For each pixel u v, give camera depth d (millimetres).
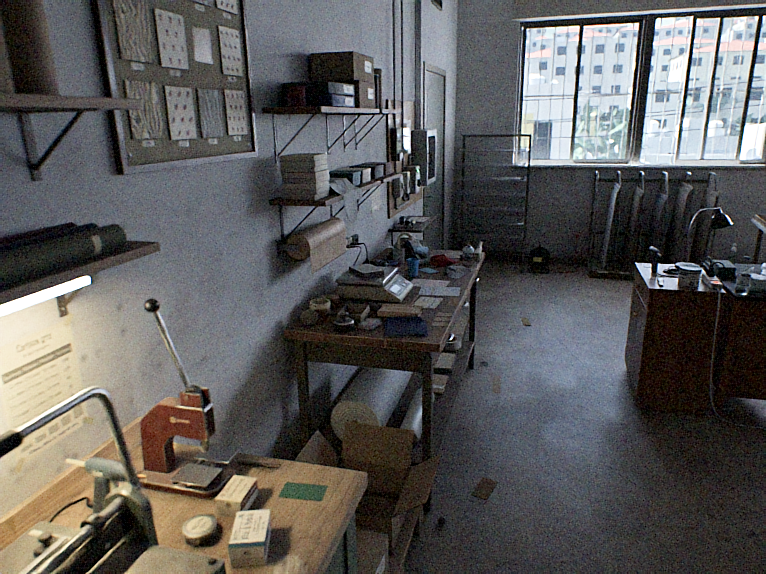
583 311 5212
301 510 1328
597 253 6743
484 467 2912
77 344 1395
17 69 1054
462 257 3605
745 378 3289
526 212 6757
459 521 2526
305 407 2611
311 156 2232
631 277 6171
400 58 4154
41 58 1070
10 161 1190
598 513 2561
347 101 2445
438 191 5982
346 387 3430
